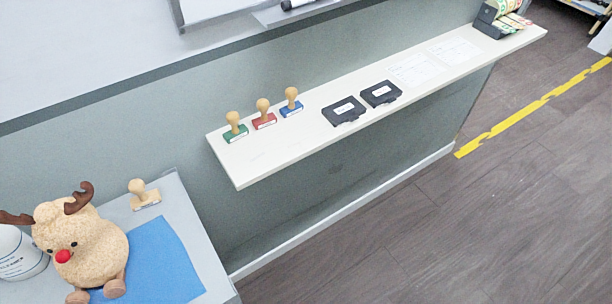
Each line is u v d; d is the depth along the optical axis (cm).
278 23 57.0
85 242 51.8
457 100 147.5
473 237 156.6
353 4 74.9
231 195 99.2
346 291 141.1
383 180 163.3
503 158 186.9
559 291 140.6
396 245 154.2
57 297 58.3
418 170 180.1
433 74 90.6
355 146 122.4
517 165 183.7
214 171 87.4
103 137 62.3
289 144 74.7
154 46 56.2
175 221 68.0
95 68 53.1
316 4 61.9
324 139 75.6
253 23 64.0
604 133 199.3
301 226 144.8
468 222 161.6
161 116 66.6
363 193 159.9
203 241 65.3
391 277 144.8
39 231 48.3
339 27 77.4
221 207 100.5
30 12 43.5
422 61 94.3
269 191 109.9
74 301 53.9
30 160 57.2
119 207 70.0
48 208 47.5
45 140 56.3
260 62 71.4
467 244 154.4
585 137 197.2
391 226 160.3
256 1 59.6
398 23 88.3
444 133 167.2
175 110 67.5
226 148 73.9
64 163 61.3
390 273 145.9
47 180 61.6
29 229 66.7
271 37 68.6
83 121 57.9
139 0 50.1
